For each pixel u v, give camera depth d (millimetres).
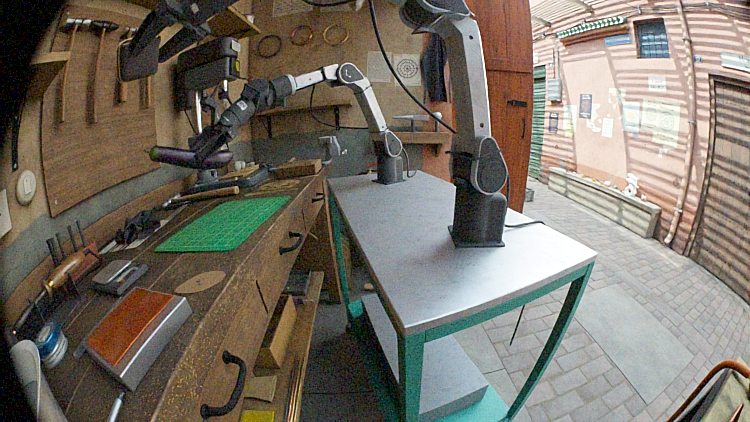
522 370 1020
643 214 2277
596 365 945
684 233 1774
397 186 807
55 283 101
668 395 606
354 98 1425
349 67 591
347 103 1261
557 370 979
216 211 514
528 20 1345
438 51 1331
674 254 1869
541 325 1280
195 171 837
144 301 170
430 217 547
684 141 1586
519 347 1152
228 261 306
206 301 223
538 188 4351
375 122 741
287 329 923
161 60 204
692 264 1620
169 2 114
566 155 3983
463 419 644
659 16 1131
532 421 764
